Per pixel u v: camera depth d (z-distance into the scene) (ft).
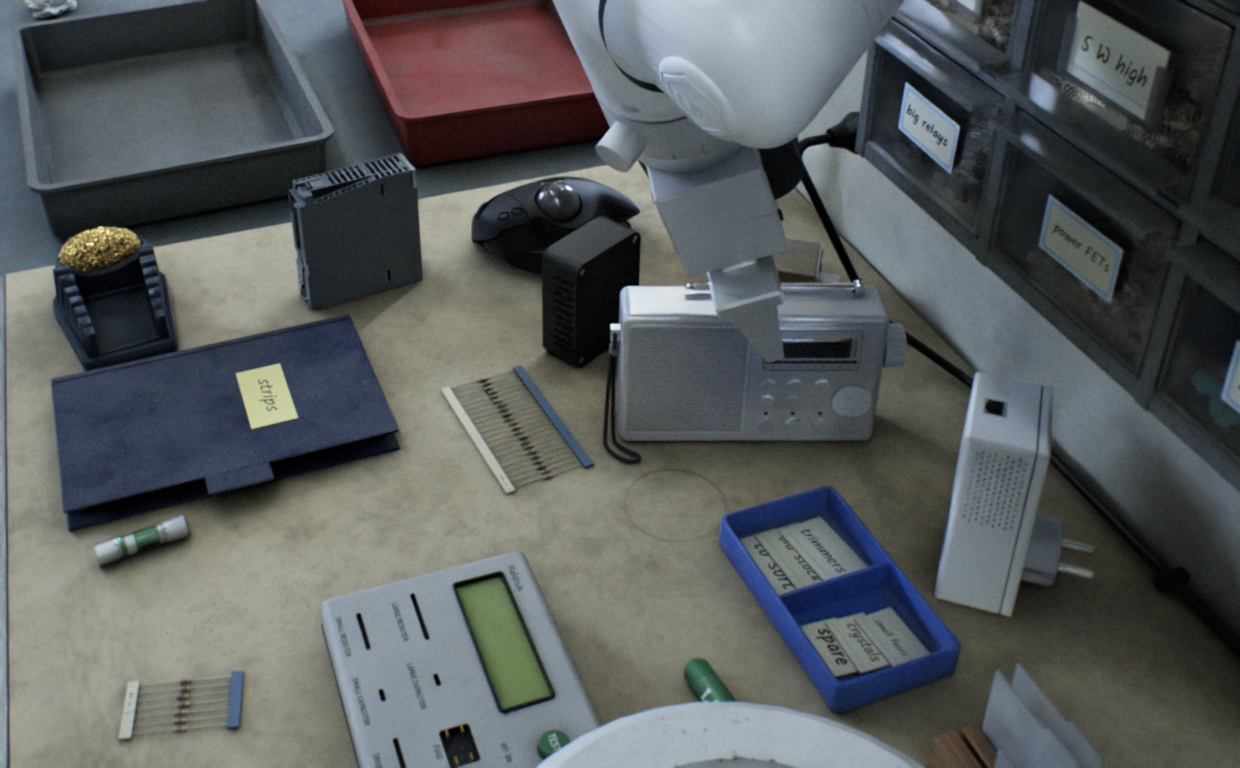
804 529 2.618
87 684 2.356
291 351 3.067
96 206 3.783
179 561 2.599
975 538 2.387
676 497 2.726
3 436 2.918
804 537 2.600
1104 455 2.693
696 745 1.105
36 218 3.927
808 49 1.597
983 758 2.092
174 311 3.299
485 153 4.168
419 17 5.091
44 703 2.324
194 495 2.743
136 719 2.293
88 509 2.714
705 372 2.762
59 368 3.115
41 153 4.114
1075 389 2.744
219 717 2.294
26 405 3.004
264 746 2.244
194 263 3.478
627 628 2.443
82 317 3.089
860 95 3.349
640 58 1.738
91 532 2.668
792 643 2.375
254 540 2.643
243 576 2.564
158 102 4.530
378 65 4.314
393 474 2.796
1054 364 2.795
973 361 3.078
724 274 2.252
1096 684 2.324
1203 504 2.450
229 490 2.689
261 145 4.264
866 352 2.728
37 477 2.805
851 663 2.349
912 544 2.607
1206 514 2.447
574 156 4.190
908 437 2.869
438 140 4.092
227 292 3.365
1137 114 1.680
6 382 3.085
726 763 1.097
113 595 2.529
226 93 4.580
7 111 4.509
